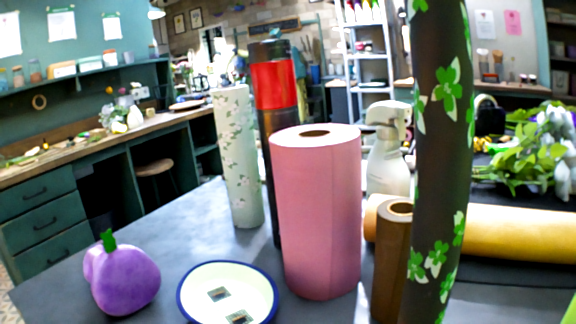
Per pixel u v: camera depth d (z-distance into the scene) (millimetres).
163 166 2030
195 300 382
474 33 2382
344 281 359
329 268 347
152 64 2551
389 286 287
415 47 159
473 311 277
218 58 6834
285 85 408
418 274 196
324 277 351
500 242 314
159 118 2122
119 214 2091
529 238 288
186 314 323
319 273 351
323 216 328
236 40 6385
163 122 1944
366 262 420
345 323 320
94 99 2156
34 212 1315
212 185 805
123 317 370
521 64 2172
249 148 532
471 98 152
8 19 1501
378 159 506
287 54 402
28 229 1287
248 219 563
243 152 529
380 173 503
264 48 393
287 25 5616
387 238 276
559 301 223
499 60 2196
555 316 208
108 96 2250
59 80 1741
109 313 348
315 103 5320
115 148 1714
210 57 6947
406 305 212
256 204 561
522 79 2102
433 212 178
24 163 1301
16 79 1529
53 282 450
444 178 167
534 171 479
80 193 2083
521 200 458
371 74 3188
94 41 2084
